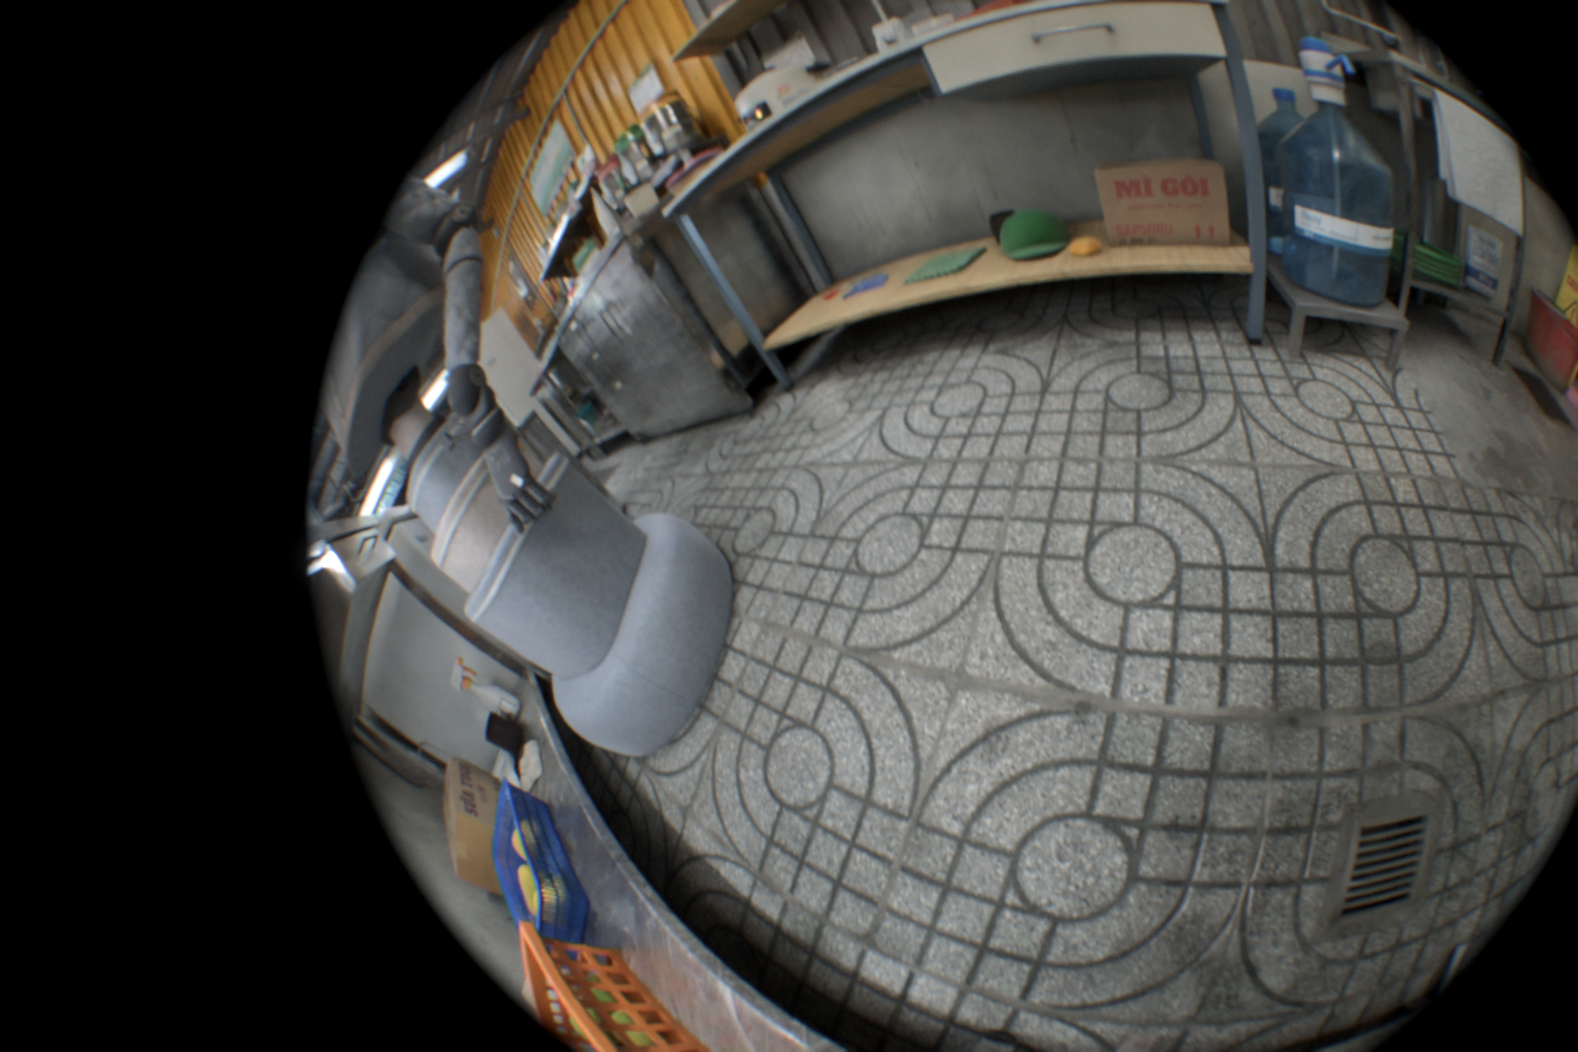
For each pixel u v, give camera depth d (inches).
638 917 7.76
